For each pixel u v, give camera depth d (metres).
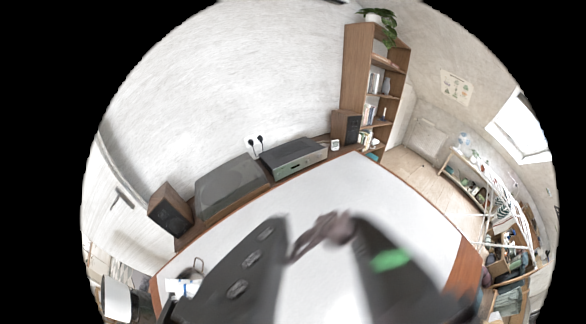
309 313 0.325
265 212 0.508
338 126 0.929
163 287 0.293
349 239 0.075
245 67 0.395
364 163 0.692
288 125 0.892
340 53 0.561
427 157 2.111
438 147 1.737
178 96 0.269
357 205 0.531
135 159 0.253
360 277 0.070
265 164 0.783
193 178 0.667
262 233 0.079
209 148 0.630
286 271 0.391
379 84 0.975
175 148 0.455
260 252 0.066
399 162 1.982
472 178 1.462
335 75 0.727
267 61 0.430
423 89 1.122
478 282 0.313
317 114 0.959
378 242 0.071
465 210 1.468
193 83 0.278
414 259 0.058
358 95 0.791
